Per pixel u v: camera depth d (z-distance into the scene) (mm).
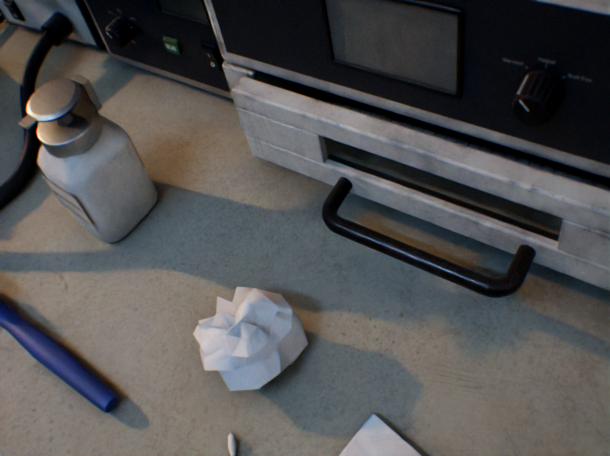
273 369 370
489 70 307
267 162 491
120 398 399
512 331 376
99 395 391
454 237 421
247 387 369
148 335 422
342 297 411
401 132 362
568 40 272
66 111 402
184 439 376
